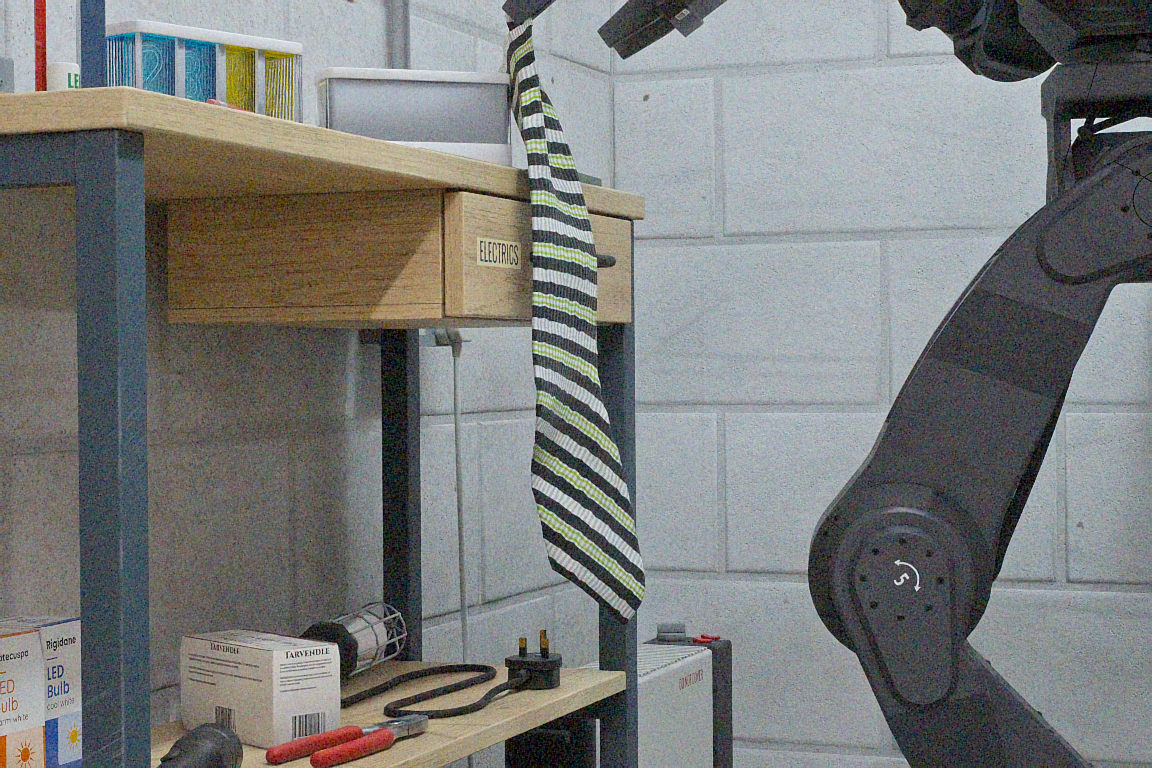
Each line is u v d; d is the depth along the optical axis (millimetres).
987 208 2718
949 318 1674
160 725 1760
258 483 2007
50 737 1479
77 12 1445
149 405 1834
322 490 2126
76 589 1733
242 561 1979
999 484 1670
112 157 1242
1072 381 2682
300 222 1723
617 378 2046
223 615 1947
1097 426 2671
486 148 1808
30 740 1441
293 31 2075
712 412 2859
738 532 2845
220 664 1691
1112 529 2666
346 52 2178
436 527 2374
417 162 1594
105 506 1247
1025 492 1795
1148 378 2648
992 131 2714
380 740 1626
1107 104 1762
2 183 1273
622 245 2008
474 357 2473
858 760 2789
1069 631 2687
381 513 2247
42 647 1472
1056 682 2694
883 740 2780
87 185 1249
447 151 1797
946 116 2735
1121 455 2661
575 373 1791
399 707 1837
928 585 1628
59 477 1711
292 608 2074
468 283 1679
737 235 2842
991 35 2089
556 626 2709
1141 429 2651
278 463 2043
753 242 2835
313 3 2113
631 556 1822
